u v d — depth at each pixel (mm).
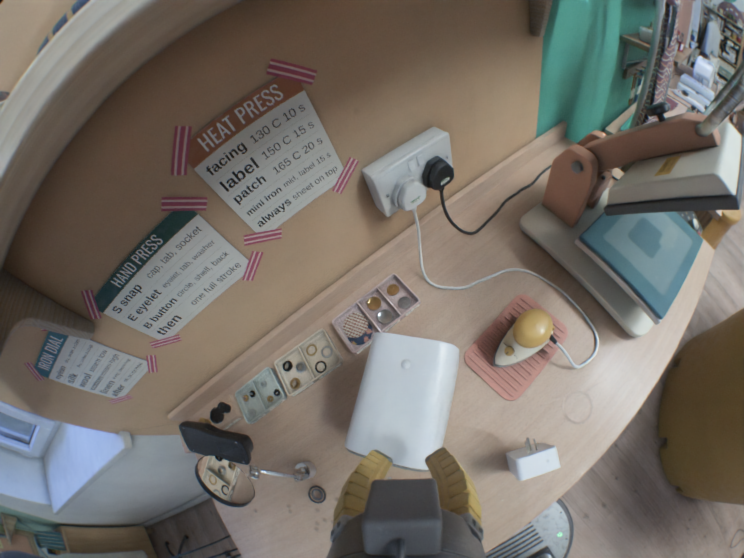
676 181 173
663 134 205
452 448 377
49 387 226
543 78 434
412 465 255
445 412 290
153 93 163
